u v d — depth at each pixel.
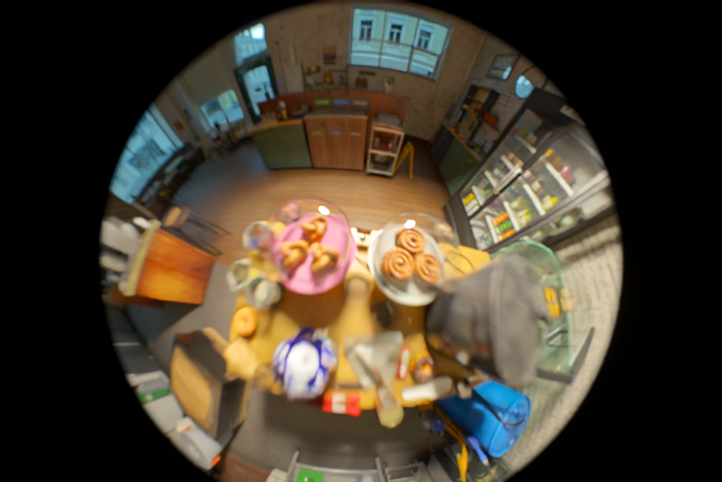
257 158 2.204
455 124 1.822
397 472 0.524
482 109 0.967
